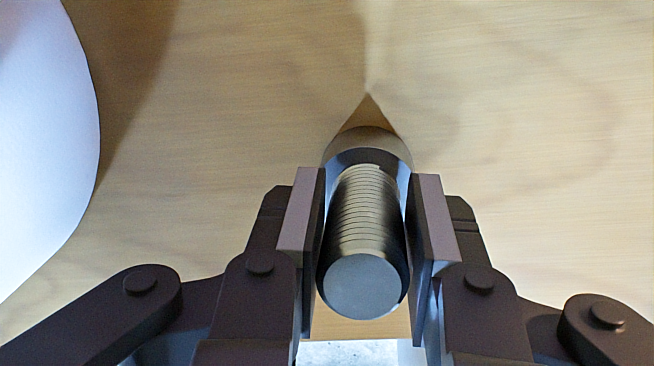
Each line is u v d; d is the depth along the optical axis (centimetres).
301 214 10.3
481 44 14.6
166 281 8.3
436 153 16.0
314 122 15.9
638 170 15.7
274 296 8.0
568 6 14.0
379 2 14.3
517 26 14.3
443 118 15.5
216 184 17.0
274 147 16.3
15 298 19.6
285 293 8.1
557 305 17.9
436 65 14.9
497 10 14.2
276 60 15.2
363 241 10.2
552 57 14.6
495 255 17.3
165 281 8.3
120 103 16.1
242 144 16.4
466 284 8.3
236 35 15.0
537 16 14.2
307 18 14.6
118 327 7.4
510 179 16.1
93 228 18.1
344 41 14.8
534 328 8.3
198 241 18.0
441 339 7.8
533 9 14.1
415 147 15.9
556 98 15.0
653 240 16.6
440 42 14.6
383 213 11.6
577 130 15.3
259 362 6.3
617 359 7.2
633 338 7.5
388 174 14.0
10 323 20.2
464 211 11.4
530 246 17.0
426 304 9.7
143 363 8.1
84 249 18.5
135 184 17.2
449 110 15.4
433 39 14.6
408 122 15.6
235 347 6.5
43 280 19.2
